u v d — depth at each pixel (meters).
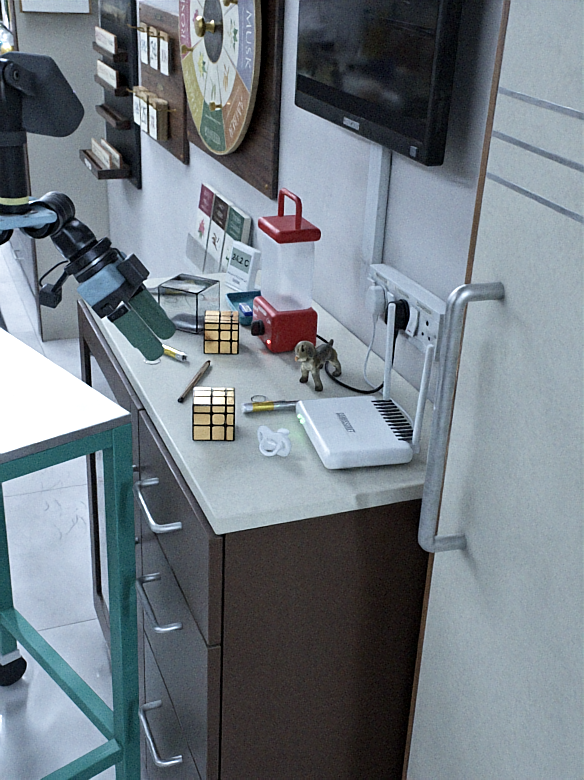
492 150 0.934
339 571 1.252
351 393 1.471
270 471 1.249
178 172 2.621
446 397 0.971
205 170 2.389
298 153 1.825
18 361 1.536
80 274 1.239
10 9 3.258
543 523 0.909
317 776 1.406
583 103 0.791
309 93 1.585
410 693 1.403
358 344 1.647
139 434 1.467
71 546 2.506
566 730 0.910
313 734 1.365
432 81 1.228
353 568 1.259
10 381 1.469
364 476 1.248
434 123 1.245
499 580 1.002
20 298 4.108
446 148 1.335
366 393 1.465
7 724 1.956
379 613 1.311
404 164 1.450
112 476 1.418
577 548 0.859
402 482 1.238
